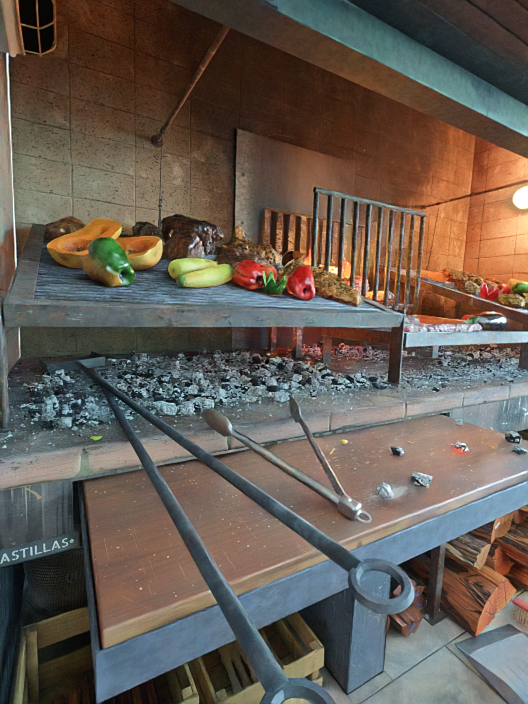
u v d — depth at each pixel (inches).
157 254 37.77
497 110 46.77
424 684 39.21
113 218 58.47
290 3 31.12
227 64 64.58
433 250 97.31
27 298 24.45
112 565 15.25
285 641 42.81
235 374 41.87
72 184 55.17
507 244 94.03
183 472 23.84
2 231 41.06
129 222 59.69
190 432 24.89
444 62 41.05
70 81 53.59
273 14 31.02
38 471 20.48
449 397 38.72
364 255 63.10
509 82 46.83
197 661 35.30
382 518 19.36
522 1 34.74
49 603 40.47
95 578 14.66
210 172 65.31
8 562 20.15
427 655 42.57
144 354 53.17
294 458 26.63
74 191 55.38
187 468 24.44
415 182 91.02
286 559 15.97
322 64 37.19
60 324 24.87
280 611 15.68
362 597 10.11
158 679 38.48
